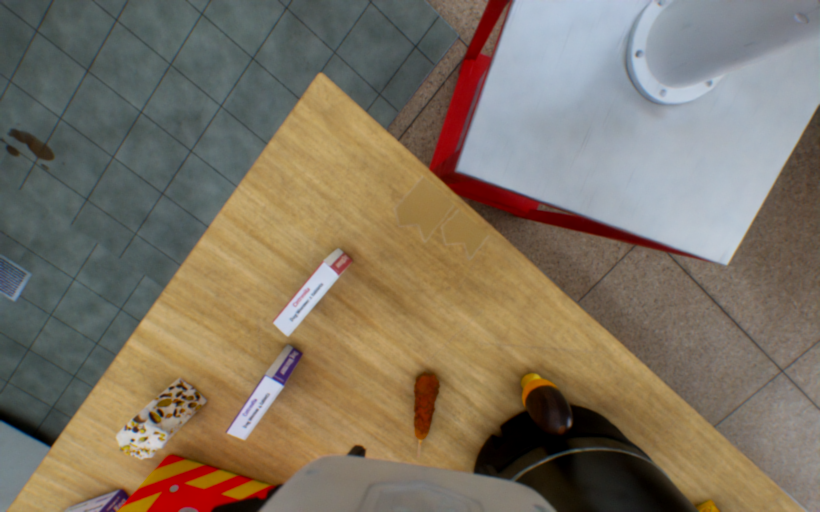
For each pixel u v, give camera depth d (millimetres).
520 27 347
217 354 357
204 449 387
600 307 1295
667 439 406
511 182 386
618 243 1232
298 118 301
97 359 1273
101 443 380
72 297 1208
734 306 1314
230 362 360
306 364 364
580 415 367
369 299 347
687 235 410
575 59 356
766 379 1405
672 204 399
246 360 360
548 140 376
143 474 392
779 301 1315
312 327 353
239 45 1026
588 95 365
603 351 372
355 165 313
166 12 998
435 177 319
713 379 1396
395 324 355
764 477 426
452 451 399
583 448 312
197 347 354
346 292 344
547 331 364
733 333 1344
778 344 1364
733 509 438
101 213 1138
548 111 368
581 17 346
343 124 304
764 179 396
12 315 1217
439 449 398
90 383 1297
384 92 1073
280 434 385
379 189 319
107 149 1087
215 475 383
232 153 1104
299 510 83
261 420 379
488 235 334
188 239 1170
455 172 398
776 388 1418
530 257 1234
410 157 313
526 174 385
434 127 1109
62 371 1280
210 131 1084
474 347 365
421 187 320
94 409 369
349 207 323
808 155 1175
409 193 321
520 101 365
